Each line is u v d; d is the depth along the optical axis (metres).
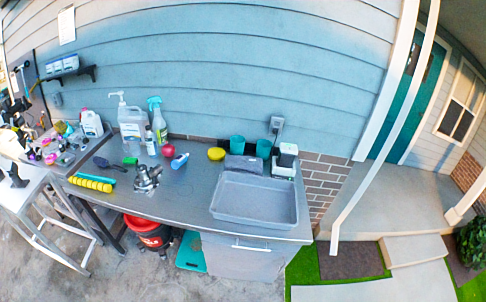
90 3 0.585
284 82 0.878
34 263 0.817
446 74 1.470
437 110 1.839
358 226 1.526
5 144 1.976
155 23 0.715
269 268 0.972
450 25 0.910
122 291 0.993
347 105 0.901
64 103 1.020
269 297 1.150
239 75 0.880
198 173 0.908
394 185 2.074
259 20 0.699
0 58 1.407
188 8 0.675
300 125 1.012
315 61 0.789
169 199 0.755
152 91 0.964
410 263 1.252
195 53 0.817
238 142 1.066
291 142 1.090
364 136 0.975
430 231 1.477
